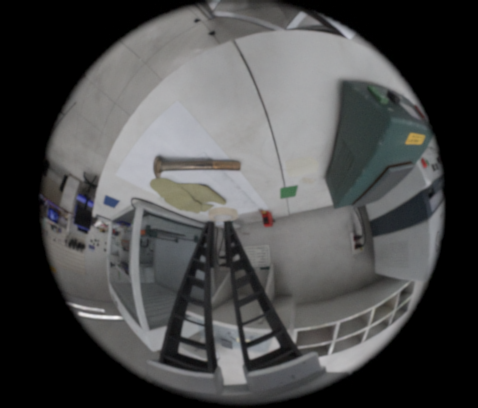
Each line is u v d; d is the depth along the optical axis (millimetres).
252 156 220
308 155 215
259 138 180
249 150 205
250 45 52
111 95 307
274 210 534
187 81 85
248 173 270
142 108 97
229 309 401
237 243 68
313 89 94
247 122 151
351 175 143
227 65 75
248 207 475
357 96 57
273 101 120
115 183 234
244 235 711
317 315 294
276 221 667
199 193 328
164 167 184
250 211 523
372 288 260
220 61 69
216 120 145
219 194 357
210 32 190
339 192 207
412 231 97
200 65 70
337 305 302
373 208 340
